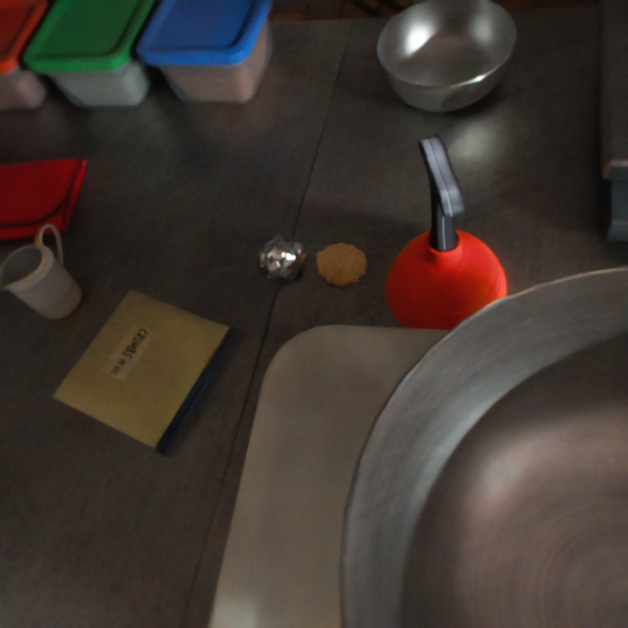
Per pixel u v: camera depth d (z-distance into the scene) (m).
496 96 0.929
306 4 2.738
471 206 0.829
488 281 0.710
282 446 0.511
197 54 0.929
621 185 0.733
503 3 2.467
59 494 0.725
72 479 0.732
